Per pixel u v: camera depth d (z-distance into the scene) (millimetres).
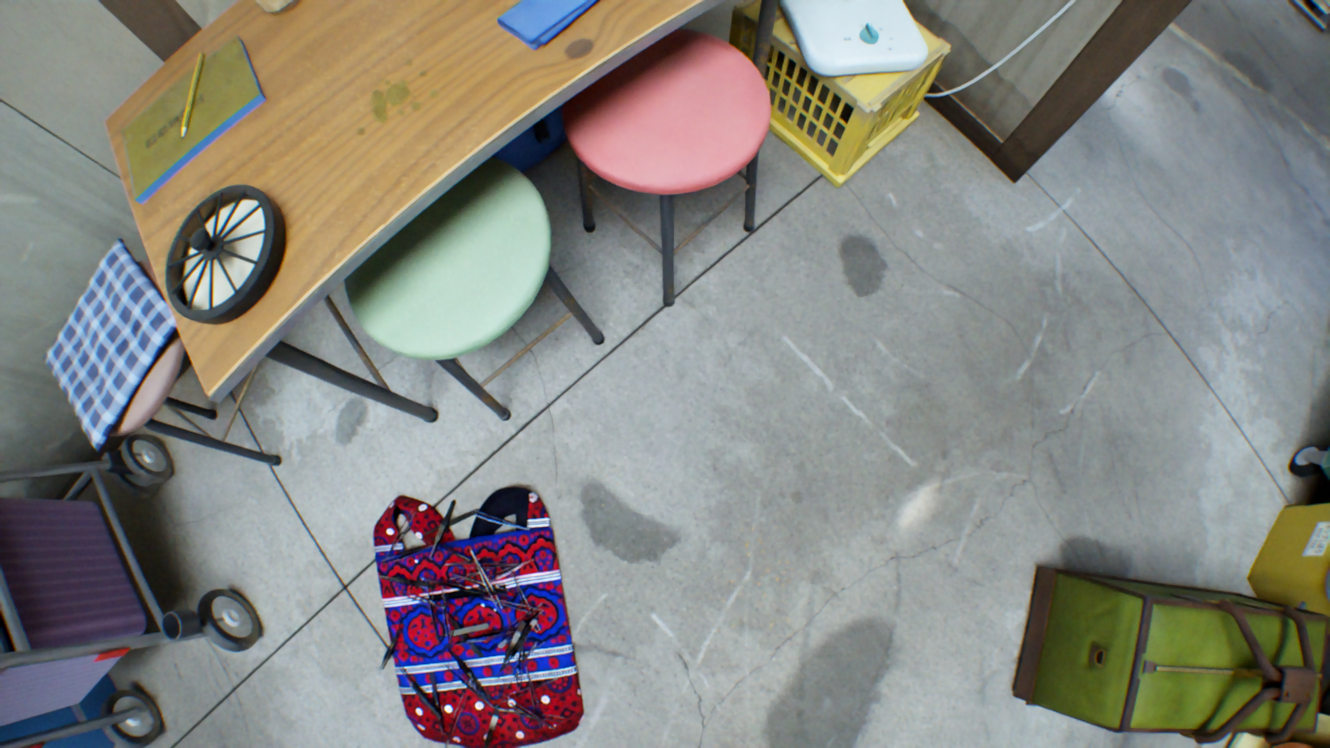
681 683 911
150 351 628
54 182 572
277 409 1038
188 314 456
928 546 948
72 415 857
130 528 986
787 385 1021
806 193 1105
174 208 517
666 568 957
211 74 547
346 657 927
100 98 553
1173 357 1008
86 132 567
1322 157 1131
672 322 1052
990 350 1024
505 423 1020
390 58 545
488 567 921
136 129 536
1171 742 823
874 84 894
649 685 912
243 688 910
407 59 544
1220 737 534
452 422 1022
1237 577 892
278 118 536
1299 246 1063
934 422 998
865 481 979
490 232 665
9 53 418
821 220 1091
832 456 991
